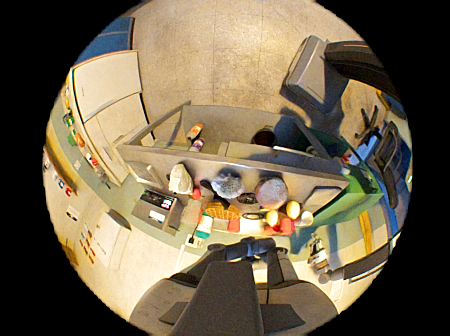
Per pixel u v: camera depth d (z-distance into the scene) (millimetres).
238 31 436
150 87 864
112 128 636
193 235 645
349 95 503
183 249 560
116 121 662
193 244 597
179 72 759
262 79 739
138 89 790
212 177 369
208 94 918
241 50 576
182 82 838
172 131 1298
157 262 461
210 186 398
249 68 689
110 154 671
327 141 810
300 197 376
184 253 550
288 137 914
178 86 870
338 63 217
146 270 389
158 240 579
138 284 275
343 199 320
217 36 488
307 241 589
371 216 499
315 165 349
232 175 343
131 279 279
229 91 873
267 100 870
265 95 840
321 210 436
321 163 360
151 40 425
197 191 419
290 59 536
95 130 441
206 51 605
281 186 277
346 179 275
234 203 487
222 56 636
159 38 433
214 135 1051
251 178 338
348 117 669
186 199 564
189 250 570
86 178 576
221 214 532
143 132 508
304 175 289
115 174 757
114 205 677
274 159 358
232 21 356
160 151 339
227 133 1012
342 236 525
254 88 814
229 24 384
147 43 440
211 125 976
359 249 323
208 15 300
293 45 424
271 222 421
